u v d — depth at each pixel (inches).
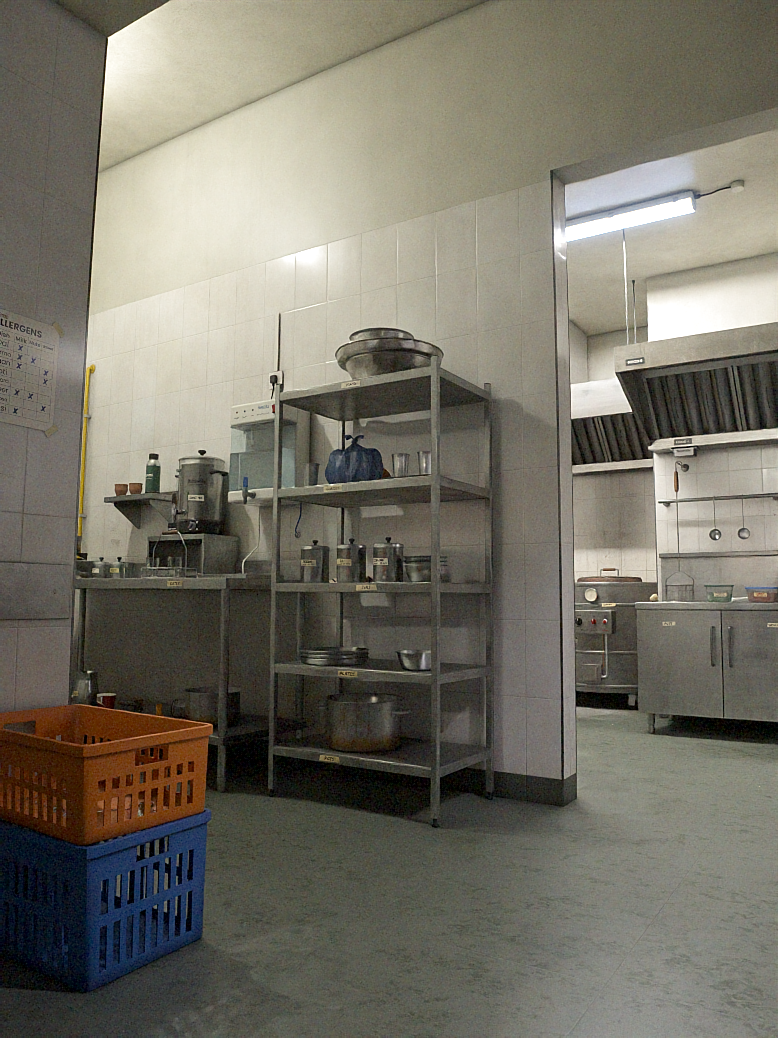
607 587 217.13
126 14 88.39
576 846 96.67
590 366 260.56
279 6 136.91
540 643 119.72
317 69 154.36
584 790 125.13
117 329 182.70
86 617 179.28
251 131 164.52
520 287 126.97
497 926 72.80
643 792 123.51
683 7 115.97
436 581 108.16
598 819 108.54
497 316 128.78
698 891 81.01
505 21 132.94
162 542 157.73
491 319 129.34
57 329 85.07
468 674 114.86
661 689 175.32
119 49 147.75
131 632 170.37
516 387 125.79
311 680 142.67
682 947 67.74
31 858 63.26
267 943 68.83
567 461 123.97
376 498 126.79
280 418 126.75
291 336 152.85
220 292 164.87
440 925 73.06
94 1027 54.21
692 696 171.56
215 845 96.36
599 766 143.00
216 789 124.62
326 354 147.66
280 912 75.85
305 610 144.85
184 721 73.27
